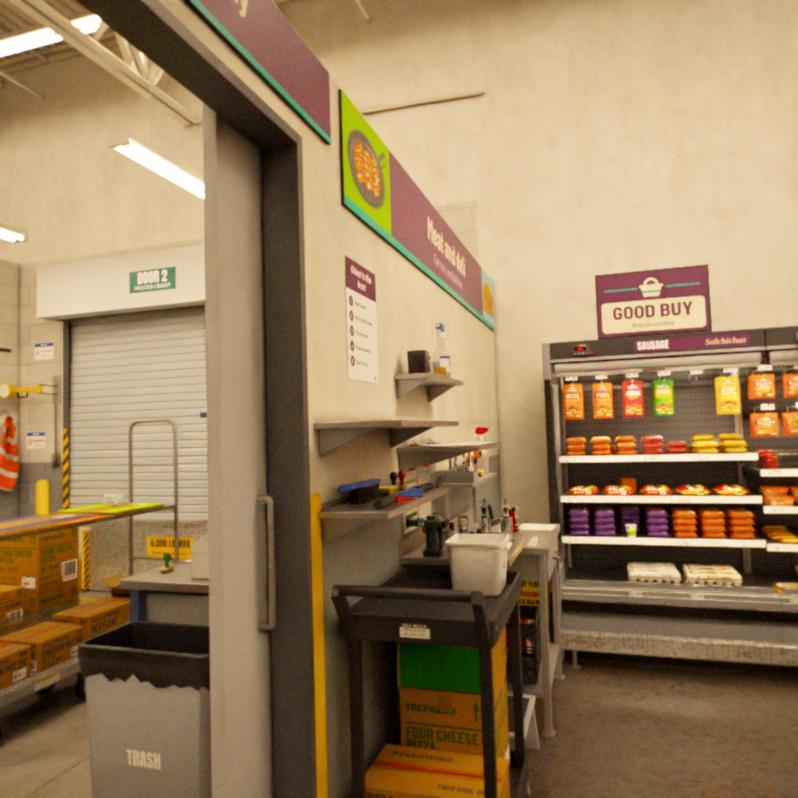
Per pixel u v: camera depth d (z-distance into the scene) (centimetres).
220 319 166.4
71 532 415.6
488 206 522.7
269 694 181.1
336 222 212.4
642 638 365.4
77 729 318.0
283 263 184.7
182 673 197.3
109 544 603.4
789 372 440.2
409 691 218.6
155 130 626.9
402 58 551.4
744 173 466.1
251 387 179.6
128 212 632.4
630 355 384.7
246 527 173.7
